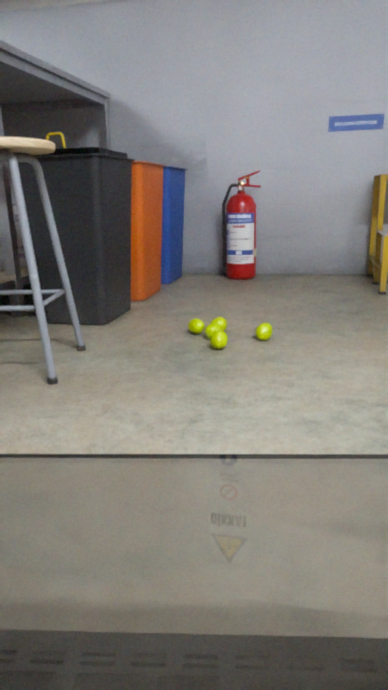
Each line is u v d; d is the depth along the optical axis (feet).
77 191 5.335
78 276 5.655
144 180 6.655
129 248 6.322
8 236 6.057
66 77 7.167
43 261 5.685
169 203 7.974
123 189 5.945
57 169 5.302
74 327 4.769
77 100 8.729
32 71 6.408
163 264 8.274
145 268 7.023
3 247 6.111
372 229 8.428
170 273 8.369
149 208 6.964
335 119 8.247
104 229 5.502
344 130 8.264
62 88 7.269
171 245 8.256
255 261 8.671
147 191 6.815
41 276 5.752
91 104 8.697
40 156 5.255
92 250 5.517
